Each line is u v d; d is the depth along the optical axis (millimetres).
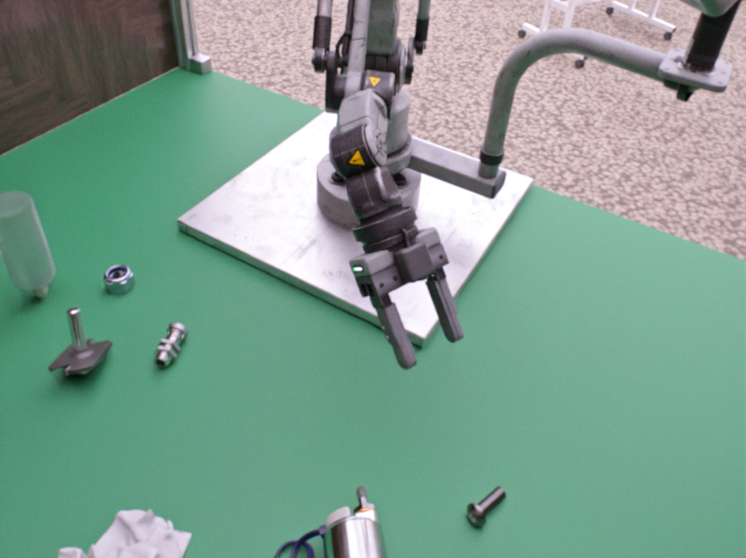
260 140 1034
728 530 580
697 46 575
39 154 964
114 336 706
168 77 1180
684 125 2906
